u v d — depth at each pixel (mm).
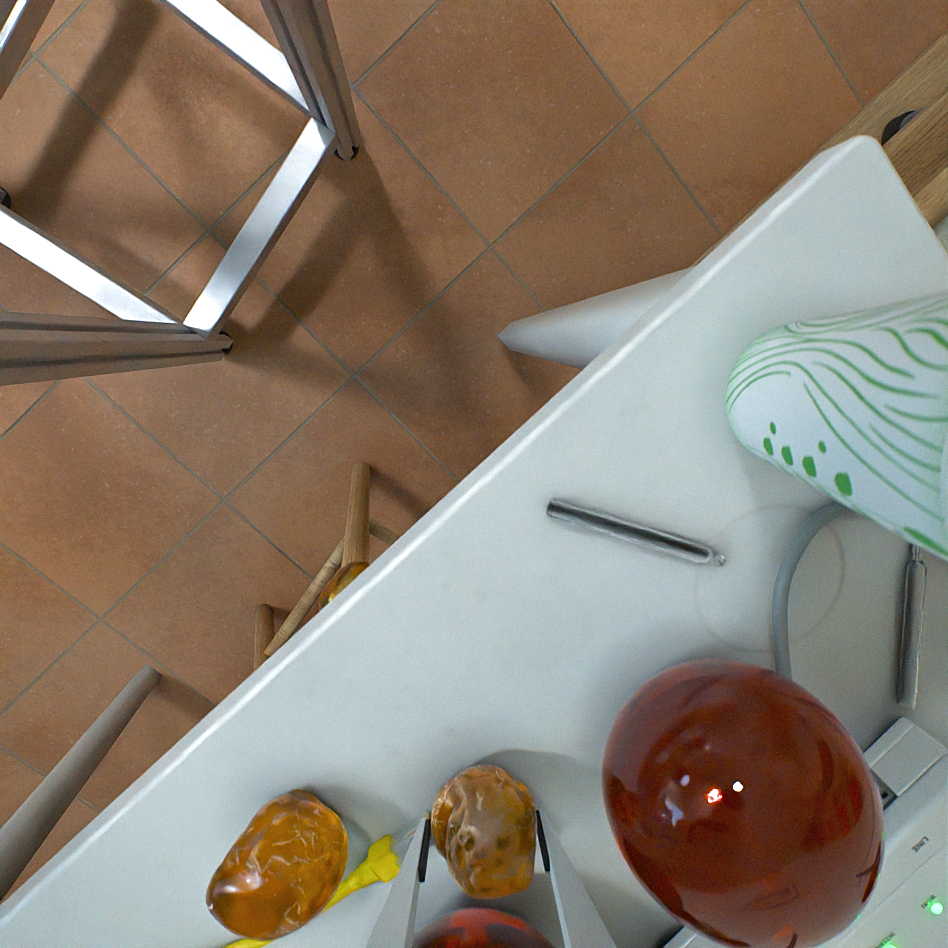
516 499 218
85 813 1061
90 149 826
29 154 819
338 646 224
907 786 238
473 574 223
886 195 208
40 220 839
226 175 853
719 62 894
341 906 251
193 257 873
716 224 949
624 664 240
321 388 938
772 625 231
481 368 959
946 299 136
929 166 714
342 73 625
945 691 262
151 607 988
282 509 975
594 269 944
